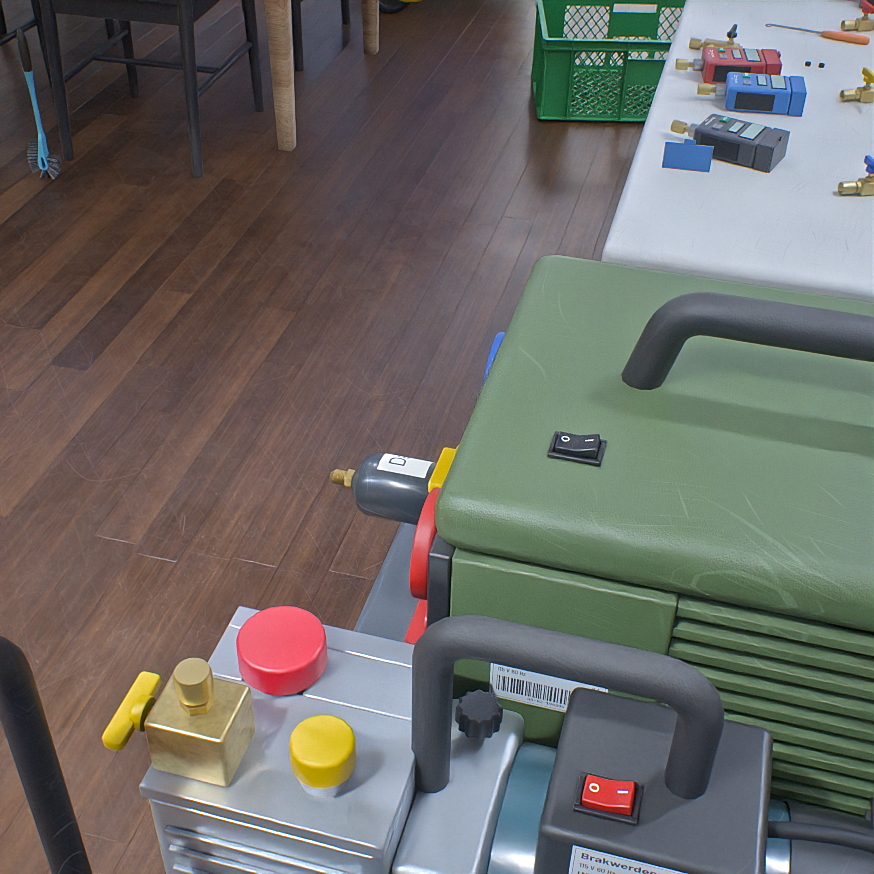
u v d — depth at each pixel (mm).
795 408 604
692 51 1821
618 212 1409
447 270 2738
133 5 2886
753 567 521
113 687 1767
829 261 1320
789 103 1623
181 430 2254
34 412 2291
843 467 567
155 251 2786
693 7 1980
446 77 3652
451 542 561
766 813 481
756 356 640
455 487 554
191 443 2224
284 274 2712
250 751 520
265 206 2971
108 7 2905
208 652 1823
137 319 2555
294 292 2652
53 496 2101
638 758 500
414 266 2750
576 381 619
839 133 1591
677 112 1637
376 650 567
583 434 584
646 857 465
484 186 3076
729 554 523
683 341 595
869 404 607
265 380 2386
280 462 2184
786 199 1437
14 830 1576
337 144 3262
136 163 3150
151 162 3156
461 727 546
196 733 488
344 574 1960
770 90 1616
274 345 2486
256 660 537
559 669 458
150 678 527
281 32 3016
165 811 512
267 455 2200
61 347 2467
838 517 539
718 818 478
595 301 682
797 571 517
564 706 606
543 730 623
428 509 606
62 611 1885
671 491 551
